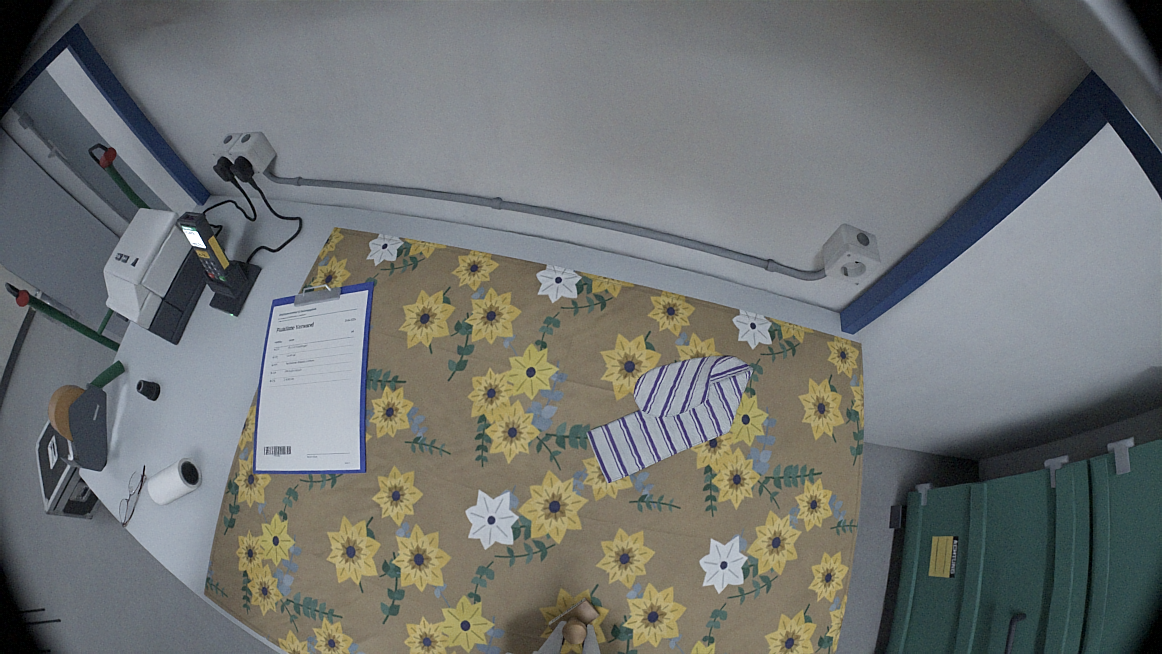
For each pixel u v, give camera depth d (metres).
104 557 0.886
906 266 0.470
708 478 0.531
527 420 0.551
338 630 0.405
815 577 0.474
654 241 0.631
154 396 0.491
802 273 0.586
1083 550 0.421
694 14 0.288
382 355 0.574
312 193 0.674
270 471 0.482
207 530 0.428
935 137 0.304
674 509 0.513
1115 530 0.346
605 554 0.485
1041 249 0.345
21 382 1.090
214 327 0.569
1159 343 0.307
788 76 0.318
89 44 0.227
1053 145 0.199
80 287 1.000
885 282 0.520
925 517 1.091
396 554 0.463
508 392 0.565
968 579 0.767
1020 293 0.436
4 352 0.992
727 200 0.508
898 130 0.320
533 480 0.519
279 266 0.628
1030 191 0.252
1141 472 0.318
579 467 0.530
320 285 0.592
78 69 0.275
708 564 0.483
